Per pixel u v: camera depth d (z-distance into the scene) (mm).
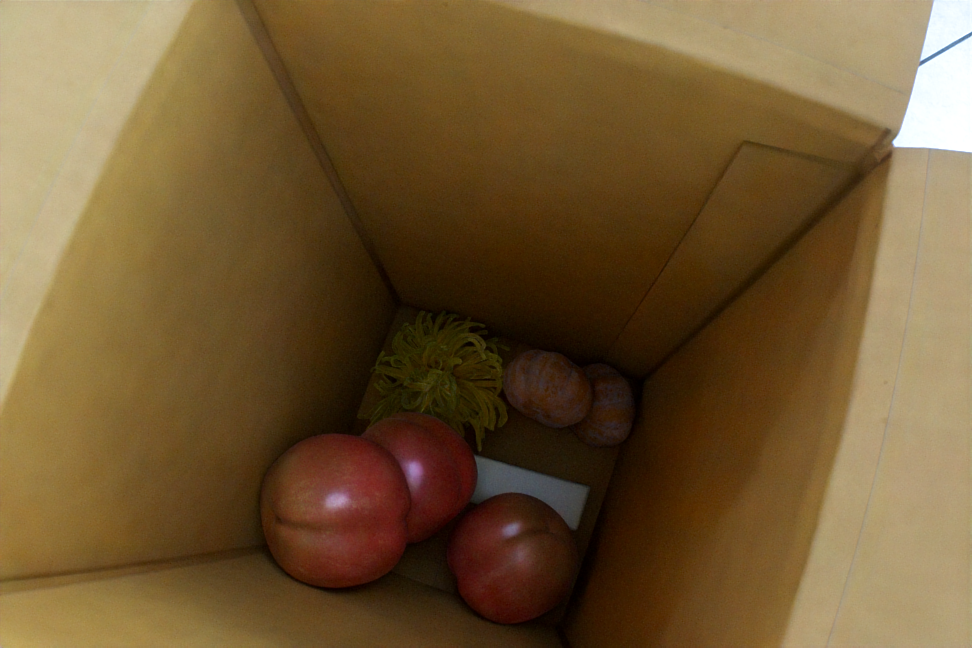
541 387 467
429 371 518
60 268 178
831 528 154
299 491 357
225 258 271
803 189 212
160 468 268
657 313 378
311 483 358
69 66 180
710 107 196
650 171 244
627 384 512
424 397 503
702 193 245
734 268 289
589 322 450
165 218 221
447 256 419
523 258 377
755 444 222
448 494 434
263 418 365
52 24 178
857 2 169
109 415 221
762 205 232
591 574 463
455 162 292
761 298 273
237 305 295
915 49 168
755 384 245
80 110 180
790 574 159
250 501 382
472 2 189
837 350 177
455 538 462
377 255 468
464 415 516
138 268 215
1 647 148
